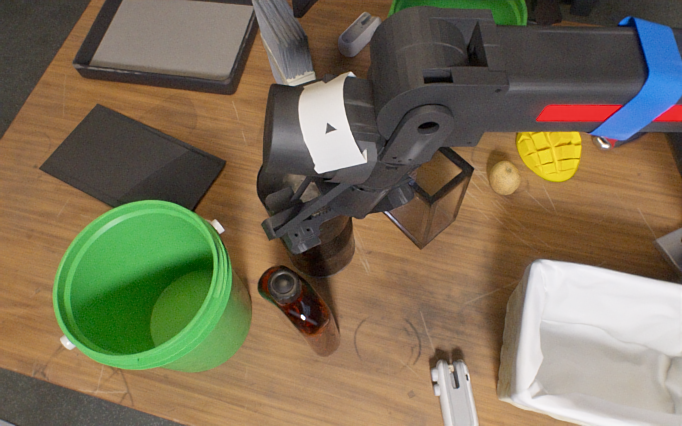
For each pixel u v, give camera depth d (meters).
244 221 0.725
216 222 0.523
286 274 0.461
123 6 0.927
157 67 0.856
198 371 0.625
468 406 0.568
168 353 0.469
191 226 0.539
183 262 0.661
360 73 0.828
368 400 0.608
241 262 0.698
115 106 0.835
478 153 0.746
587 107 0.288
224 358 0.620
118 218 0.529
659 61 0.276
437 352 0.627
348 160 0.319
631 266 0.656
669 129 0.312
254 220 0.725
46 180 0.781
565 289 0.533
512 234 0.687
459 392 0.576
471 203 0.712
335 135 0.305
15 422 1.457
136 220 0.541
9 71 2.061
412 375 0.617
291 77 0.702
